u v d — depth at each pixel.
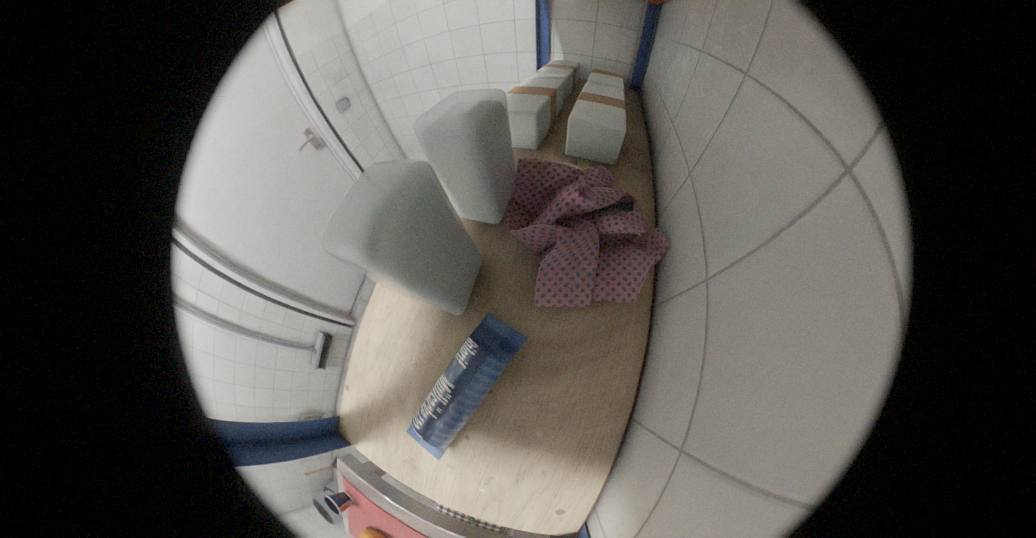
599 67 0.464
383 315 0.237
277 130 0.283
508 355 0.190
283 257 0.549
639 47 0.399
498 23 0.415
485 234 0.288
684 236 0.208
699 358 0.128
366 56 0.458
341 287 1.037
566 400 0.200
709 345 0.121
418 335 0.228
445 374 0.171
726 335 0.106
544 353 0.223
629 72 0.518
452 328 0.234
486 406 0.196
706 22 0.085
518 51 0.534
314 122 0.478
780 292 0.067
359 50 0.404
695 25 0.113
